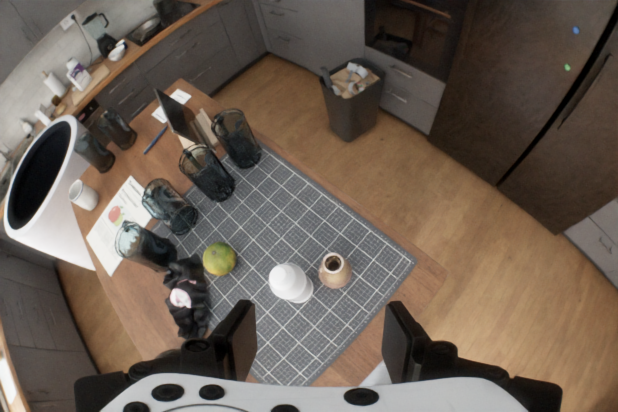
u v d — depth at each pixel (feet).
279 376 1.689
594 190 3.076
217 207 2.353
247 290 2.003
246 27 7.097
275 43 7.633
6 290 3.431
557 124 3.099
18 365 2.461
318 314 1.861
